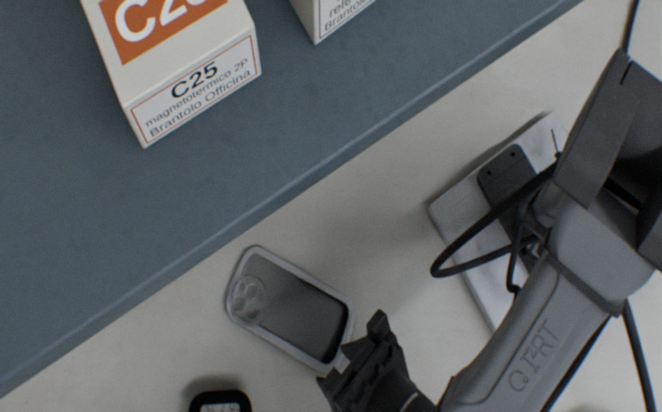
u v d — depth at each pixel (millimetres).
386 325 652
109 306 374
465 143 885
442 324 817
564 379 499
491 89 908
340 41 421
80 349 807
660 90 438
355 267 837
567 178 402
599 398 793
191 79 374
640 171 440
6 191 392
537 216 678
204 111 407
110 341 810
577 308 421
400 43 421
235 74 396
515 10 428
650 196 434
